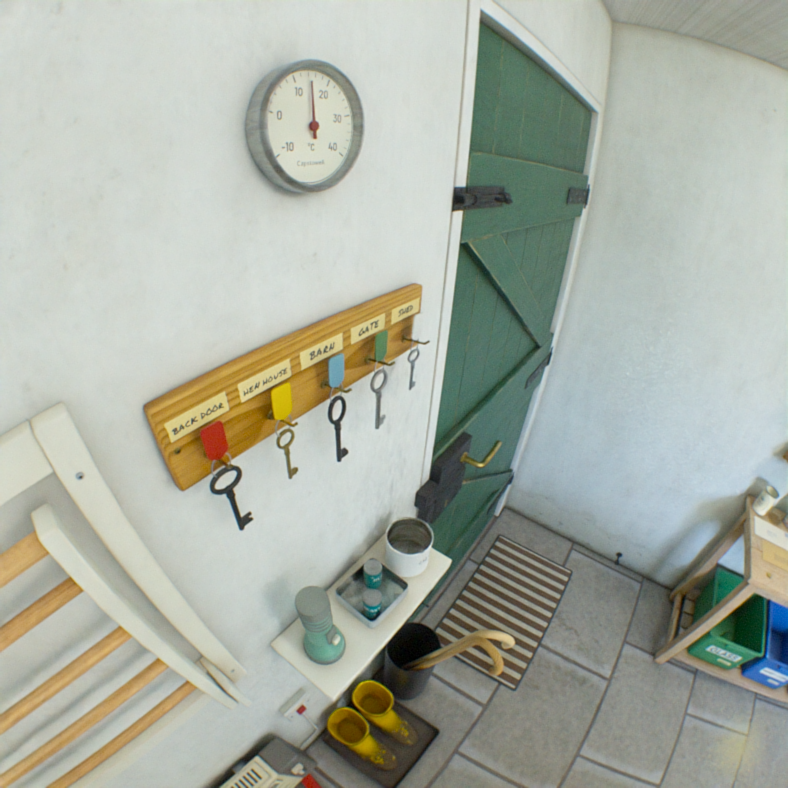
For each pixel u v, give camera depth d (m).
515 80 0.553
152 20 0.141
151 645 0.287
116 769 0.320
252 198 0.283
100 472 0.261
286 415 0.371
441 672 1.434
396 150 0.388
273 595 0.546
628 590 1.732
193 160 0.227
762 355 1.050
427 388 0.699
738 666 1.170
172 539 0.348
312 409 0.461
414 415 0.699
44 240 0.168
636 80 0.893
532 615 1.647
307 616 0.469
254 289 0.326
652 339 1.320
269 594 0.536
